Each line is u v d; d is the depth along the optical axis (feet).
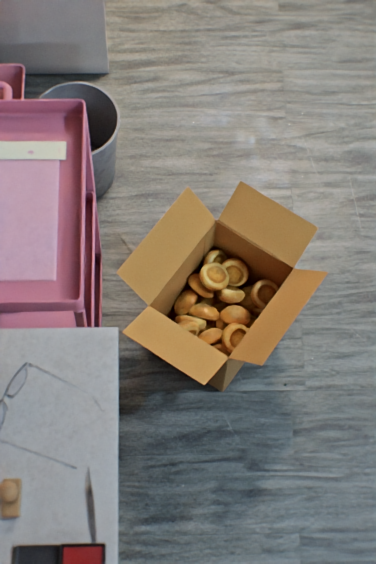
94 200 7.524
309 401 8.470
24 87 9.611
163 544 7.986
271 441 8.329
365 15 10.029
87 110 8.903
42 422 5.786
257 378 8.538
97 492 5.638
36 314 7.295
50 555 5.489
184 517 8.072
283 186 9.259
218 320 8.482
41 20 8.953
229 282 8.528
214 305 8.625
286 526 8.063
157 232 7.899
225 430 8.356
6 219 6.376
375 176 9.322
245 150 9.398
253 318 8.517
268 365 8.585
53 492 5.632
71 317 7.292
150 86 9.647
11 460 5.696
